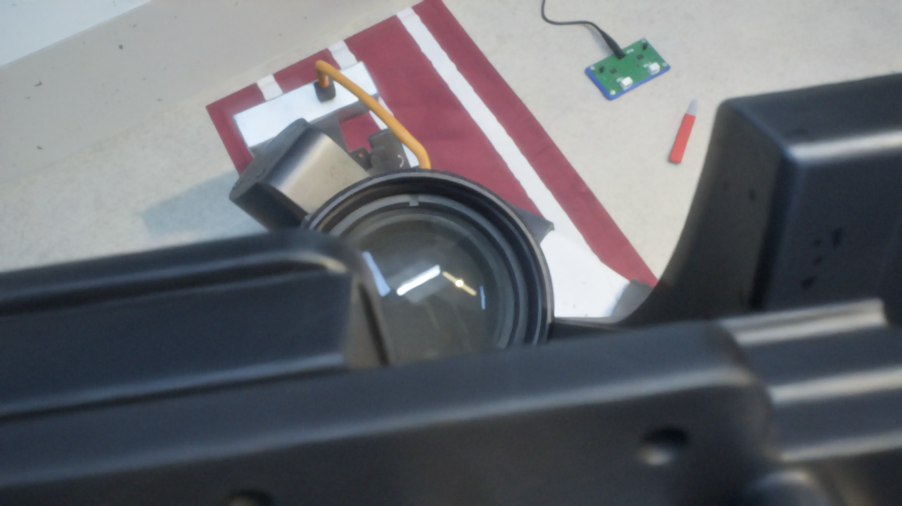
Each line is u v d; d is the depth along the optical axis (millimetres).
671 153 561
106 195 574
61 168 587
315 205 286
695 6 631
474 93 600
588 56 613
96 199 572
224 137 592
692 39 616
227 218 560
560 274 253
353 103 388
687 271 62
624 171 563
